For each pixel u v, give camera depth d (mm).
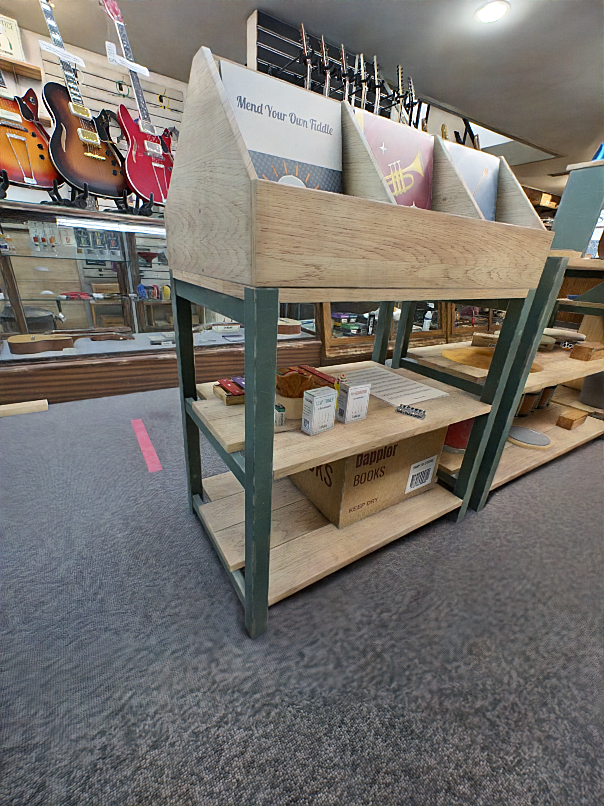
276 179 587
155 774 579
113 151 1907
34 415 1717
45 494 1187
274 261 483
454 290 716
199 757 599
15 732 620
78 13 2352
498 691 717
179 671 714
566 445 1528
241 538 918
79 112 1743
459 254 683
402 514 1043
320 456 682
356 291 580
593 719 687
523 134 3895
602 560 1060
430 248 635
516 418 1761
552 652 797
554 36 2287
